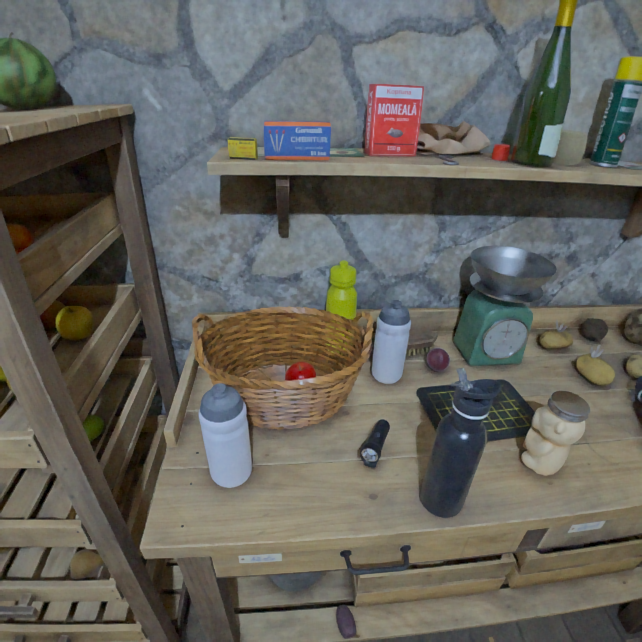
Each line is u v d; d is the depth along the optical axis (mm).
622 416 853
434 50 798
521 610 1050
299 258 1015
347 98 834
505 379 959
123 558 720
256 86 808
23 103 640
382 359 896
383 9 751
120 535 707
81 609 955
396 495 680
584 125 897
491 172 741
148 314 986
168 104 807
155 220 929
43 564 1044
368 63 802
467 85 838
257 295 1057
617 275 1127
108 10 711
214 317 1049
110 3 705
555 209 1006
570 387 937
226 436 614
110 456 789
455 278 1086
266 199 932
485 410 531
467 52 802
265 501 664
